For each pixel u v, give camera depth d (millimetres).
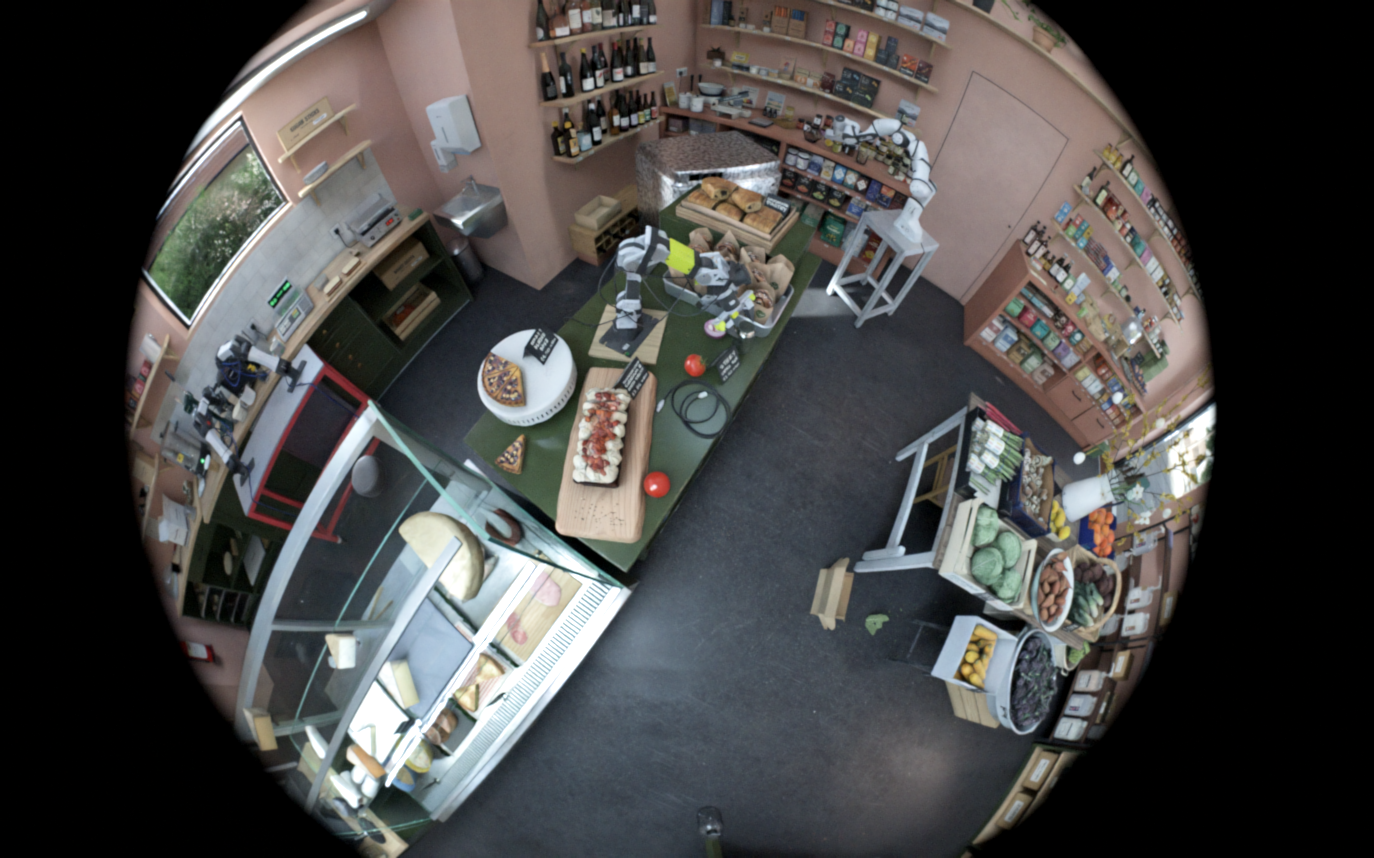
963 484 1021
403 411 2037
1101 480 770
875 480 1860
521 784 1043
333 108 887
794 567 1659
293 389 1132
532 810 952
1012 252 1782
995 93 992
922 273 2668
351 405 1781
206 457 830
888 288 2586
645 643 1493
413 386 2126
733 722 1288
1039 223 1440
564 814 963
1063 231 1257
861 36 1215
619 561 857
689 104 2188
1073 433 1909
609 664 1437
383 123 1282
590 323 1194
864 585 1593
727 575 1650
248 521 1099
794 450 1949
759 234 1128
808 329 2341
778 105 2178
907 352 2283
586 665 1429
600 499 891
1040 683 662
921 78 1258
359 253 1506
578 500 889
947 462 1669
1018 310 1793
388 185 1631
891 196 1913
